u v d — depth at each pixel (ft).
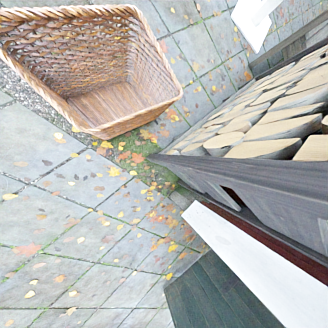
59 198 1.454
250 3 2.299
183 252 2.645
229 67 2.370
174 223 2.372
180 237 2.525
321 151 0.372
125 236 1.939
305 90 0.789
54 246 1.508
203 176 0.609
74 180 1.492
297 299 0.608
